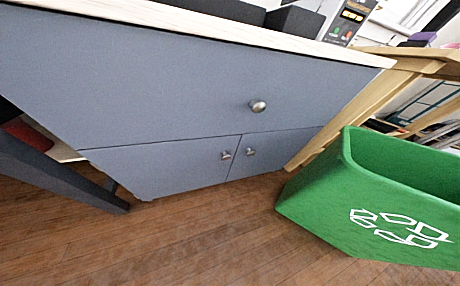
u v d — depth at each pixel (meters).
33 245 0.402
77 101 0.172
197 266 0.408
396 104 1.858
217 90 0.222
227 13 0.223
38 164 0.227
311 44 0.202
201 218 0.523
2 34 0.115
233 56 0.188
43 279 0.350
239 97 0.248
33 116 0.170
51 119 0.179
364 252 0.414
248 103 0.267
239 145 0.387
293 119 0.366
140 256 0.411
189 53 0.168
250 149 0.428
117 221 0.480
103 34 0.133
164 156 0.319
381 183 0.232
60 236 0.426
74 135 0.207
